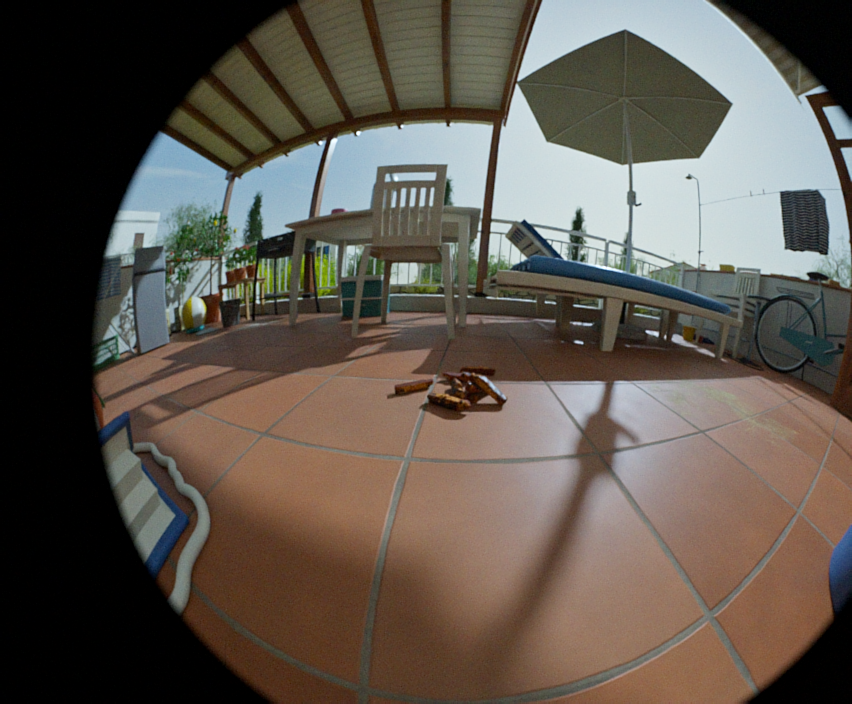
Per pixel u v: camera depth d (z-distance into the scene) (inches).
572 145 76.00
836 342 22.78
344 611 3.38
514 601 5.24
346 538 6.32
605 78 33.91
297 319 57.02
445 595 5.19
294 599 2.77
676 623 3.16
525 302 89.10
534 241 61.34
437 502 9.46
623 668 2.15
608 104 48.80
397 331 45.49
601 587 5.56
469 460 12.71
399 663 2.28
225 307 40.04
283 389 16.36
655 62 18.49
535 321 76.57
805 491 5.68
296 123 40.48
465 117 63.80
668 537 7.22
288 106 26.75
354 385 19.93
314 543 5.43
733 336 70.19
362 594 4.31
